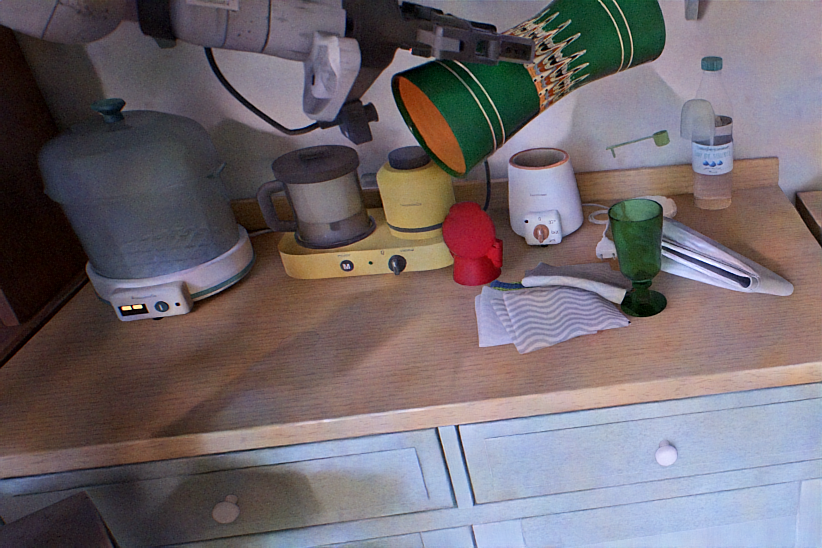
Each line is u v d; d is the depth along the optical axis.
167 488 0.936
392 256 1.181
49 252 1.167
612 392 0.953
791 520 1.169
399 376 0.974
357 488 0.984
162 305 1.081
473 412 0.934
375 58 0.624
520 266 1.217
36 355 1.029
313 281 1.188
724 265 1.038
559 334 1.019
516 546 1.090
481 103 0.676
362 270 1.190
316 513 0.994
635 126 1.398
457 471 1.002
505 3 1.256
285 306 1.125
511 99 0.697
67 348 1.042
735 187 1.459
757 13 1.331
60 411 0.926
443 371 0.981
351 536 1.030
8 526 0.774
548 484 1.040
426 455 0.980
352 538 1.032
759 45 1.360
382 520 1.024
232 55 1.229
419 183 1.158
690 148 1.437
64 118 1.235
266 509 0.978
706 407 1.016
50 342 1.055
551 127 1.373
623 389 0.953
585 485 1.052
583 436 1.002
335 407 0.923
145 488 0.931
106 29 0.499
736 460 1.075
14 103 1.127
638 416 1.005
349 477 0.973
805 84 1.410
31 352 1.035
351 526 1.021
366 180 1.184
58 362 1.014
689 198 1.432
